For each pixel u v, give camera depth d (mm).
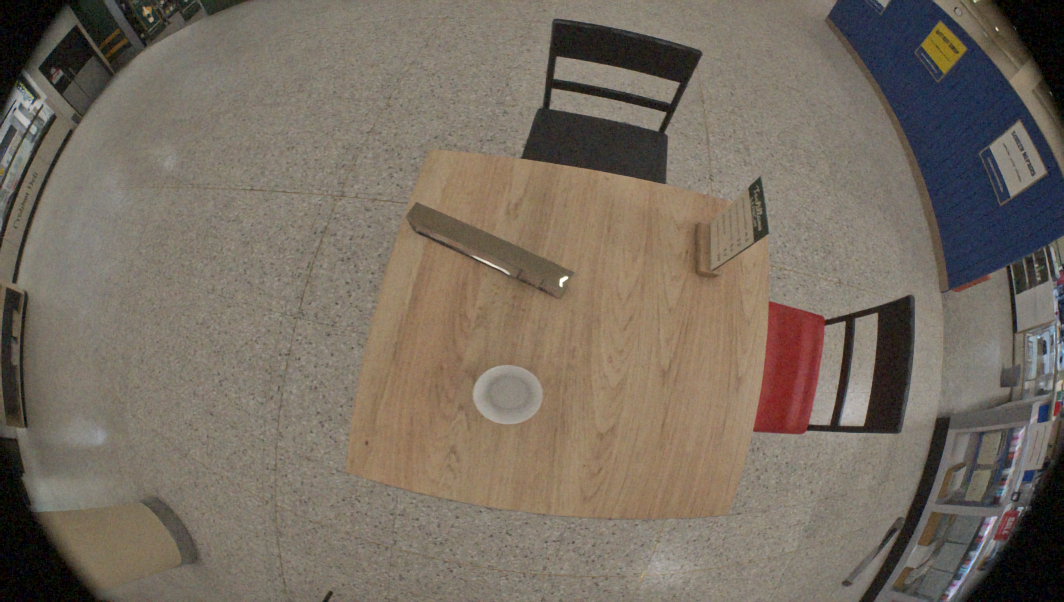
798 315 967
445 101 1700
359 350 1369
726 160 1662
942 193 1483
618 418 633
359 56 1821
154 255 1437
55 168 1762
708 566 1128
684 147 1668
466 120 1666
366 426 612
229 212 1515
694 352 668
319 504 1175
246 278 1426
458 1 2010
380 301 676
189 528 1001
